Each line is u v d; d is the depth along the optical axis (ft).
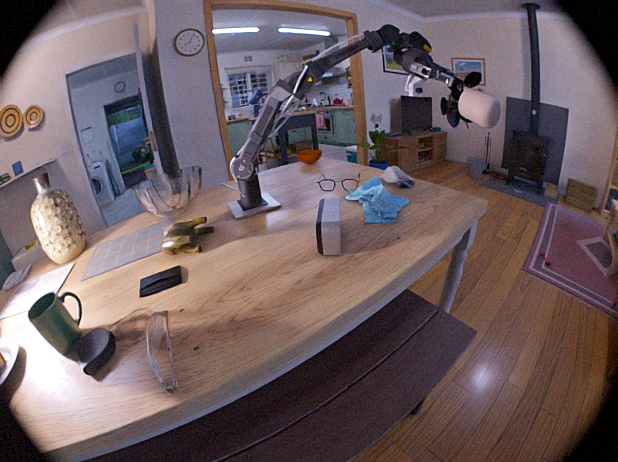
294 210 2.335
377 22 8.444
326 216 1.600
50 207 1.672
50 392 0.708
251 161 2.189
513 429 1.915
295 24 11.410
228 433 1.479
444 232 1.738
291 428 1.519
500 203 7.580
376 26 8.508
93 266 1.801
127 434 0.688
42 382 0.744
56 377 0.800
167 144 8.096
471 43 8.548
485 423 2.156
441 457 1.967
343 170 3.327
